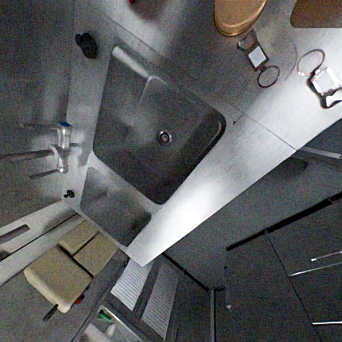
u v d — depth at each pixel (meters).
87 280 0.612
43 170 0.438
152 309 1.388
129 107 0.428
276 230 1.091
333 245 0.736
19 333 0.621
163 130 0.461
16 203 0.435
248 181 0.267
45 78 0.291
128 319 1.235
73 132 0.405
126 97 0.386
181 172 0.504
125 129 0.492
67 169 0.433
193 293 1.742
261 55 0.185
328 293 0.638
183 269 1.941
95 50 0.271
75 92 0.340
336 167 0.375
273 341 0.687
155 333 1.263
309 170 0.915
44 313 0.699
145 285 1.514
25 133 0.327
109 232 0.596
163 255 1.963
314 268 0.739
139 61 0.318
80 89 0.330
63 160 0.399
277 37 0.176
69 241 0.670
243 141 0.241
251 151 0.243
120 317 1.204
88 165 0.444
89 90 0.322
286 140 0.217
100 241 0.764
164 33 0.221
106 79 0.296
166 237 0.441
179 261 1.935
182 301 1.598
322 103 0.185
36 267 0.556
